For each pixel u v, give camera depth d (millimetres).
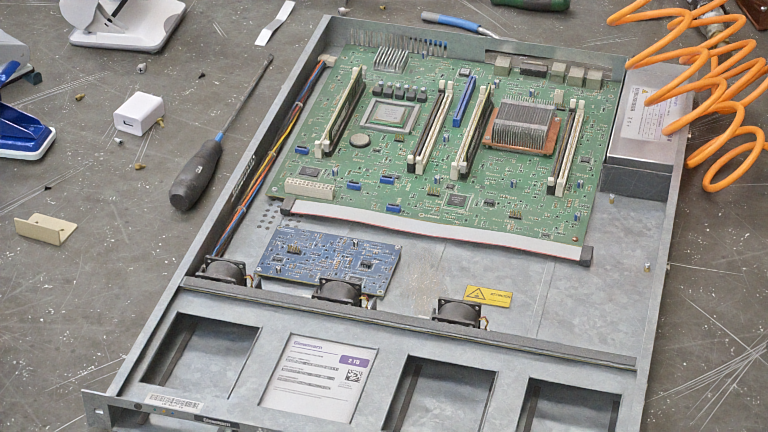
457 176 1454
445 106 1547
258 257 1371
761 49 1670
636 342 1280
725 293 1333
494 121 1485
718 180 1470
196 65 1644
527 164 1478
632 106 1504
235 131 1540
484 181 1455
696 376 1247
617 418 1207
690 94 1519
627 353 1268
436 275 1352
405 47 1674
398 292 1333
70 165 1492
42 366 1257
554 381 1198
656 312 1249
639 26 1711
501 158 1486
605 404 1219
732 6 1748
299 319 1258
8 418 1208
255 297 1267
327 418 1167
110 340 1283
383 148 1500
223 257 1373
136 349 1213
